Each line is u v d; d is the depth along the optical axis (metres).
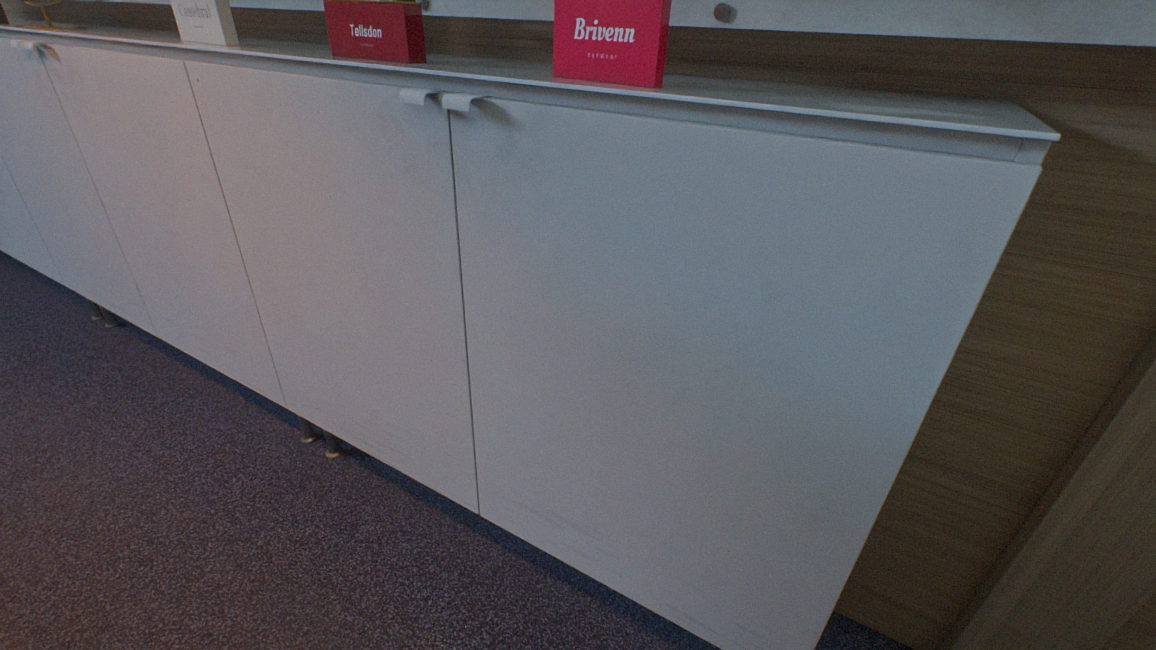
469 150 0.669
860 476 0.581
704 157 0.524
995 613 0.844
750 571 0.724
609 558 0.874
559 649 0.973
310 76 0.762
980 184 0.422
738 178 0.515
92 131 1.194
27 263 1.909
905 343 0.500
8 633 0.956
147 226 1.255
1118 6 0.464
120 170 1.204
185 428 1.443
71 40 1.111
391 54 0.733
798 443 0.603
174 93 0.959
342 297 0.957
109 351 1.749
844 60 0.678
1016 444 0.762
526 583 1.086
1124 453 0.666
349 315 0.969
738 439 0.643
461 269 0.773
